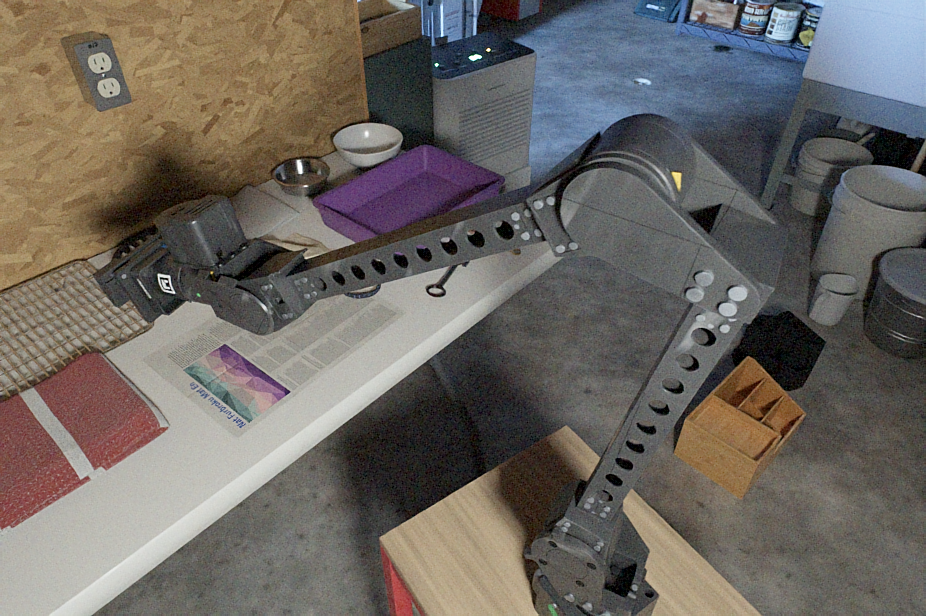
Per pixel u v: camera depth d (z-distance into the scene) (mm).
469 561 797
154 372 981
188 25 1161
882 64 2192
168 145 1228
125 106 1141
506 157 2267
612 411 1886
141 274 720
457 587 773
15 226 1096
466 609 753
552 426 1843
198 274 648
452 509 851
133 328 1054
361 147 1493
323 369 987
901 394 1948
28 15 985
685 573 789
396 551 806
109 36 1076
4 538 779
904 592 1498
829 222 2249
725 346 436
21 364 971
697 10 4264
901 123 2246
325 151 1517
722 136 3224
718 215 421
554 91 3639
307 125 1447
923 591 1501
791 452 1784
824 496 1682
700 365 455
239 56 1257
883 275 1981
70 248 1178
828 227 2255
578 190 388
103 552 765
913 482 1718
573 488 644
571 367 2019
